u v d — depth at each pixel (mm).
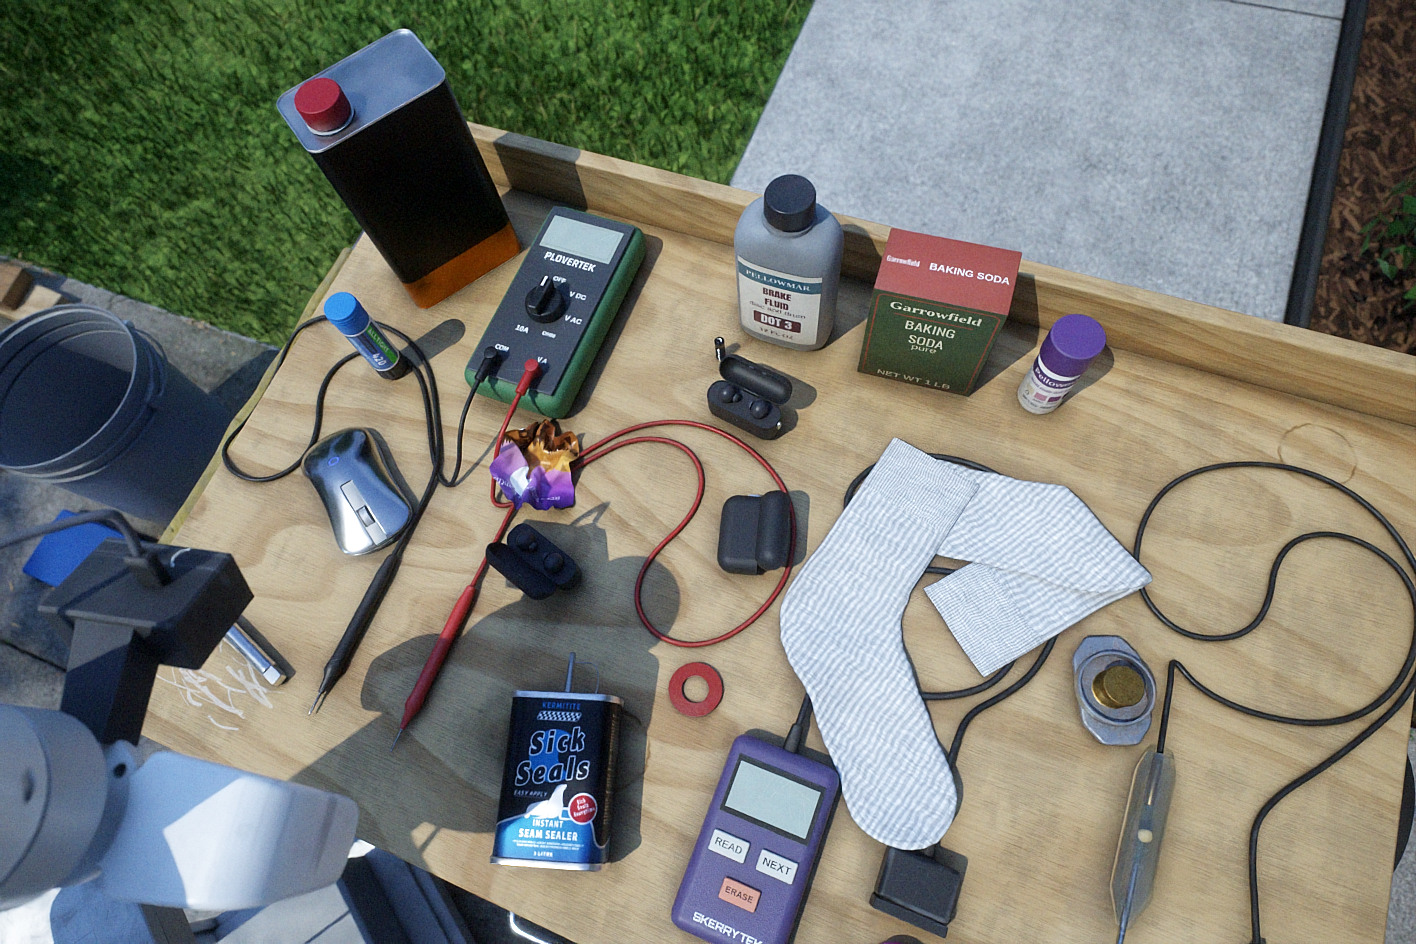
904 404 657
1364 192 1620
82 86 2096
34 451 1477
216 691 629
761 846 533
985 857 537
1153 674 567
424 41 2080
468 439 684
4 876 289
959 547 606
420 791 588
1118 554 578
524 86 1970
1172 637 574
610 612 620
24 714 312
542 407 658
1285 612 573
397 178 609
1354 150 1656
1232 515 600
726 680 594
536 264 693
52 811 300
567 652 613
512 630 623
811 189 543
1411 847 1249
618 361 697
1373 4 1781
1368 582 574
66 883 340
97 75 2133
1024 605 584
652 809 568
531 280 688
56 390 1523
